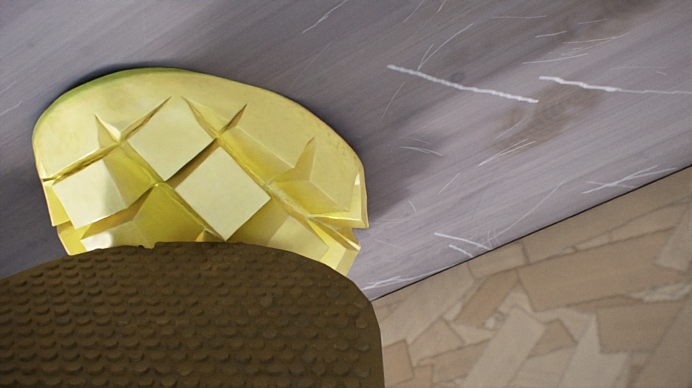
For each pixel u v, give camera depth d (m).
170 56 0.177
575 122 0.233
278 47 0.181
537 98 0.219
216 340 0.138
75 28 0.165
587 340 0.259
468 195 0.257
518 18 0.189
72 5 0.160
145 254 0.175
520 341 0.271
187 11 0.167
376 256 0.282
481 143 0.232
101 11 0.162
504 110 0.220
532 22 0.191
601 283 0.266
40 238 0.230
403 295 0.306
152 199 0.185
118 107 0.173
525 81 0.211
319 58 0.187
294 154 0.188
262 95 0.191
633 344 0.250
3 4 0.156
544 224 0.286
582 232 0.278
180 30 0.171
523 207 0.272
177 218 0.191
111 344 0.136
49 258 0.240
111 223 0.182
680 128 0.247
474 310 0.287
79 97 0.174
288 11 0.173
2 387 0.124
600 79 0.217
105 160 0.174
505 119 0.224
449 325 0.289
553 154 0.246
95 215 0.180
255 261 0.172
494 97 0.214
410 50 0.191
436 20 0.184
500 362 0.271
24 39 0.165
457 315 0.289
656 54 0.212
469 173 0.246
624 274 0.263
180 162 0.175
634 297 0.257
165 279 0.162
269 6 0.170
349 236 0.238
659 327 0.248
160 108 0.177
